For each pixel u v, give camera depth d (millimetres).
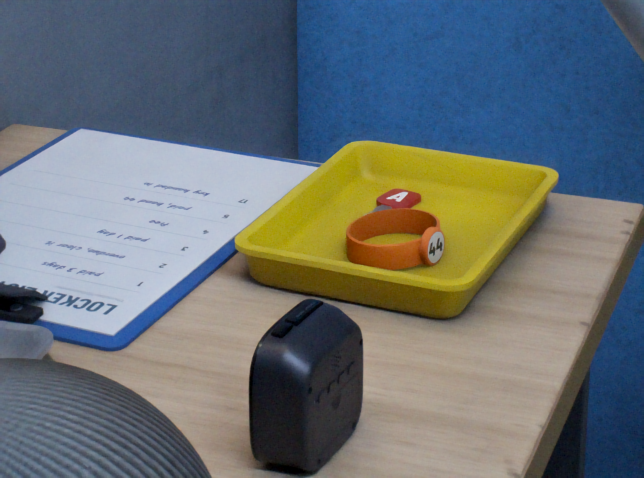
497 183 1160
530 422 881
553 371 933
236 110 1802
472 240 1097
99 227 1124
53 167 1232
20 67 1344
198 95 1698
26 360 651
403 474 834
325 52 1952
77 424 602
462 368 938
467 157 1169
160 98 1610
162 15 1593
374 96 1947
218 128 1759
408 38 1907
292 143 1986
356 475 833
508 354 953
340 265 1000
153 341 974
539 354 953
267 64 1876
